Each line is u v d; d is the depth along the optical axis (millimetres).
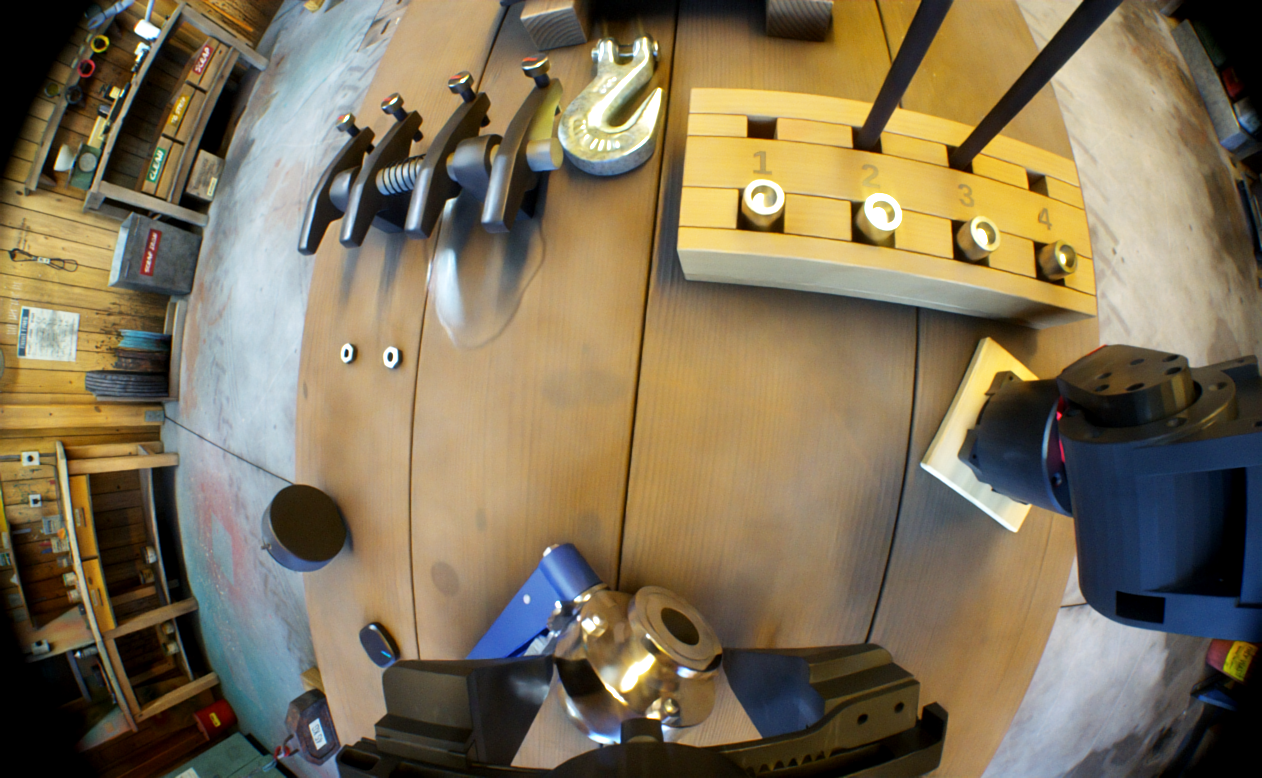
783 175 150
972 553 169
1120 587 57
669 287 204
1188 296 629
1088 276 119
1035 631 155
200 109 1275
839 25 185
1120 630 670
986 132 107
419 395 233
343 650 252
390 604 239
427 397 232
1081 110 725
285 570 1326
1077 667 708
